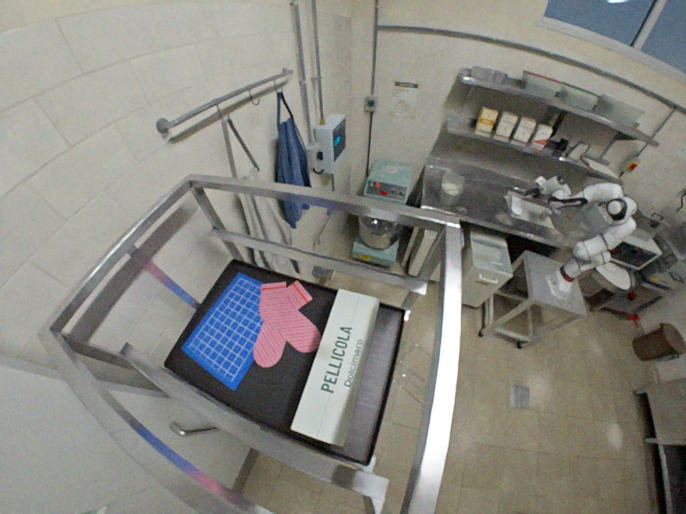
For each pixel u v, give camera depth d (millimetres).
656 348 1187
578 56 819
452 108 1452
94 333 364
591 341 1574
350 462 367
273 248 543
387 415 1444
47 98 194
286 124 815
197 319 591
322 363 419
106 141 313
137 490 370
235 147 679
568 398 1317
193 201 582
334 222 2190
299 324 579
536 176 1558
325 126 1165
